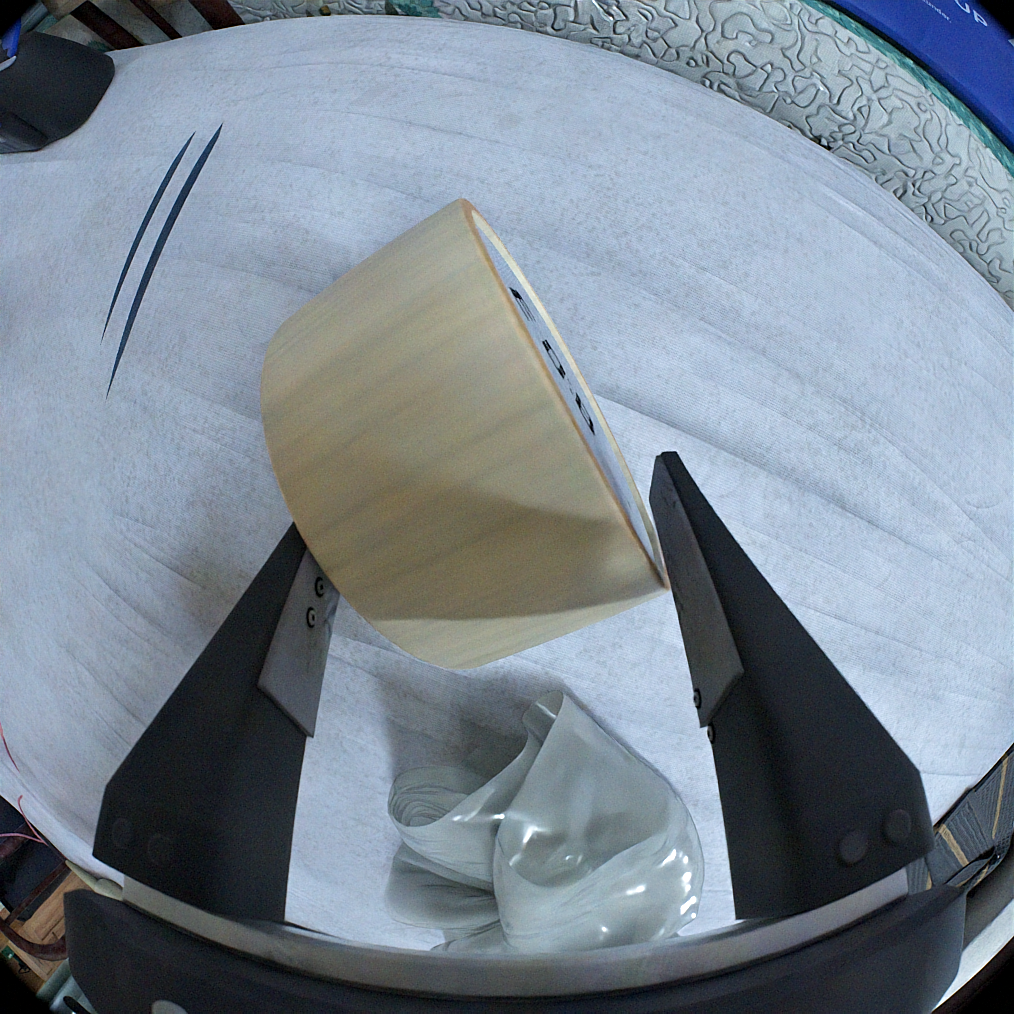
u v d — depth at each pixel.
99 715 0.236
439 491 0.071
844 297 0.184
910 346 0.184
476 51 0.177
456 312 0.068
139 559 0.215
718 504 0.198
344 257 0.195
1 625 0.234
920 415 0.187
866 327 0.185
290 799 0.061
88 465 0.219
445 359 0.068
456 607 0.081
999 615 0.195
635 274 0.189
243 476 0.207
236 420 0.204
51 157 0.186
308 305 0.090
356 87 0.181
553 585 0.079
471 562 0.076
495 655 0.099
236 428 0.204
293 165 0.187
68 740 0.246
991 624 0.196
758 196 0.180
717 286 0.187
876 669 0.203
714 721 0.066
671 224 0.185
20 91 0.093
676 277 0.188
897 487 0.192
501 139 0.187
